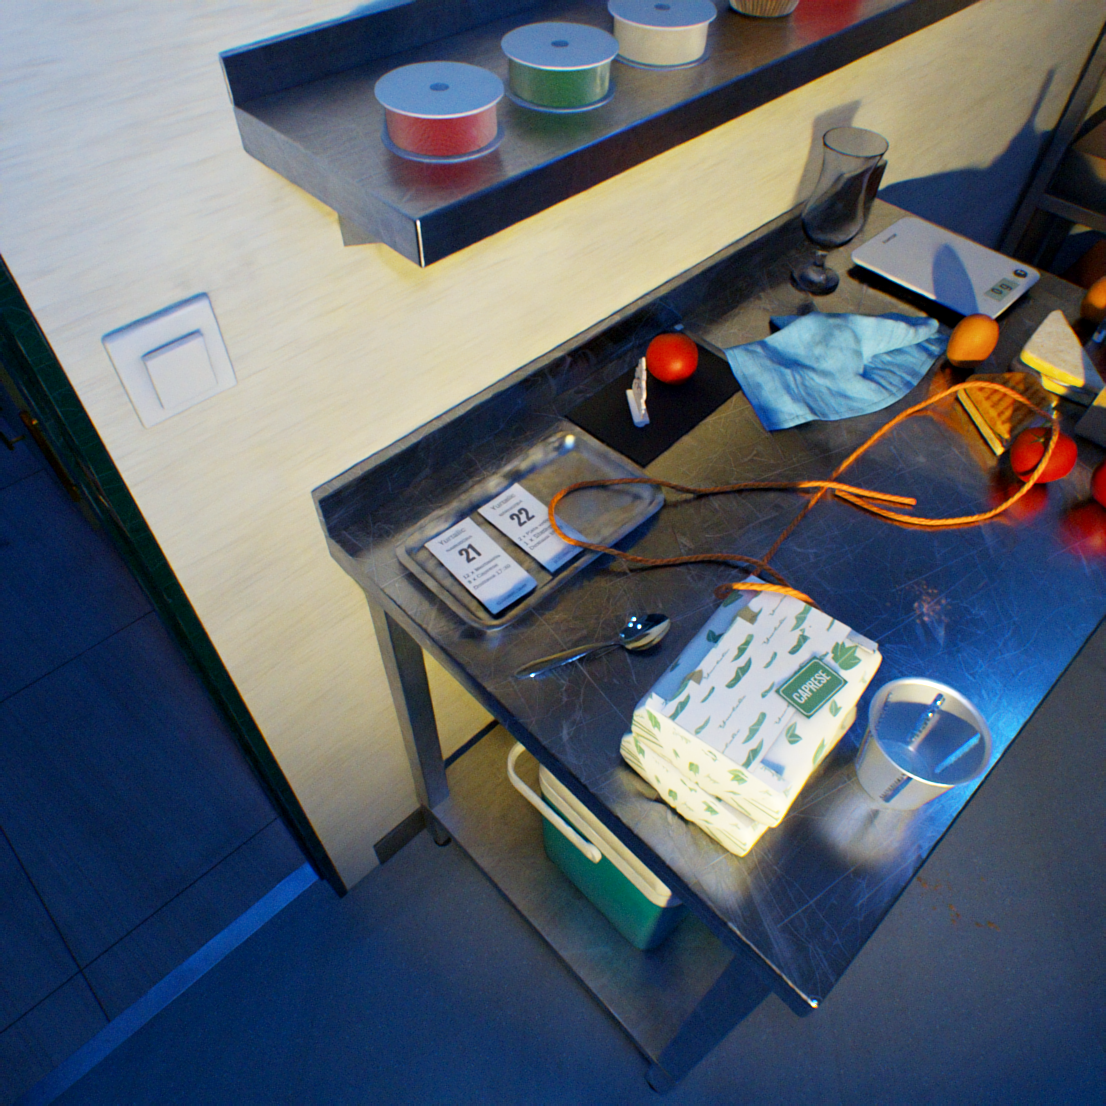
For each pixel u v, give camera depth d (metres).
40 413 0.634
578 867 1.227
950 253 1.200
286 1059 1.323
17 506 2.053
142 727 1.684
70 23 0.470
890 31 0.710
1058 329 1.049
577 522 0.883
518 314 0.898
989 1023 1.374
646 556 0.856
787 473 0.936
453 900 1.481
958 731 0.674
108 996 1.376
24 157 0.492
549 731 0.729
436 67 0.533
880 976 1.416
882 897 0.645
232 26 0.531
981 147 1.588
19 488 2.092
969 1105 1.301
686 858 0.662
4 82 0.464
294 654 0.966
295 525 0.841
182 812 1.574
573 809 1.083
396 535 0.868
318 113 0.549
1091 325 1.125
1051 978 1.419
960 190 1.642
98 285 0.565
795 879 0.653
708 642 0.663
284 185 0.619
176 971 1.399
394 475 0.876
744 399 1.015
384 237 0.502
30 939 1.428
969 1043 1.355
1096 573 0.853
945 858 1.545
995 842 1.566
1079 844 1.566
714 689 0.628
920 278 1.157
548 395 0.995
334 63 0.585
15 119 0.478
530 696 0.751
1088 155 1.807
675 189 0.969
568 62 0.541
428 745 1.222
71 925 1.444
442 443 0.903
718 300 1.146
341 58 0.587
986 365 1.066
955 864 1.538
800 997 0.602
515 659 0.775
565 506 0.897
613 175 0.563
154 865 1.511
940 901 1.496
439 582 0.827
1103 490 0.882
